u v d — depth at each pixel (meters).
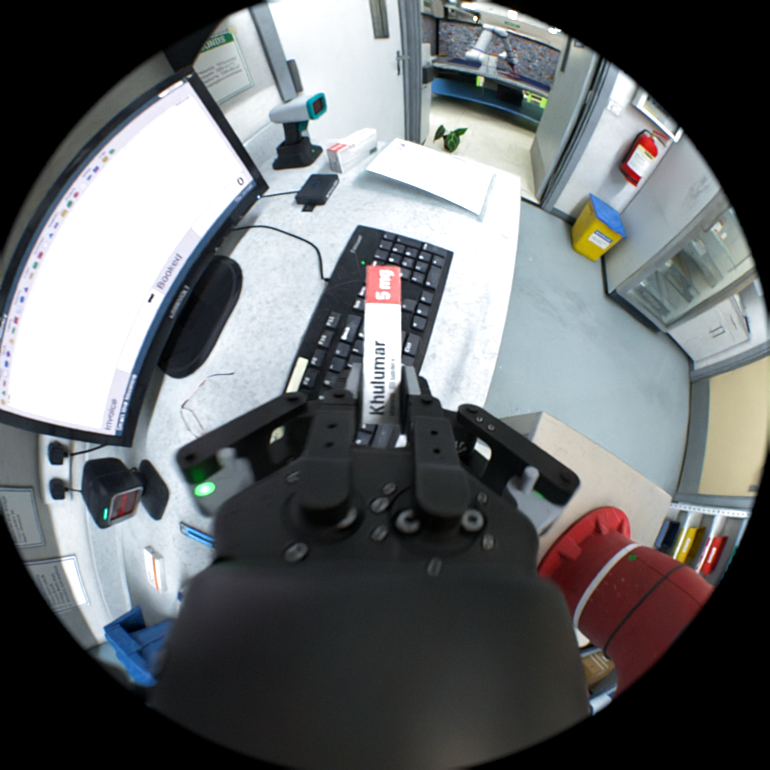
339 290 0.332
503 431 0.089
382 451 0.079
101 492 0.182
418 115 1.042
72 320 0.134
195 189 0.219
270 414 0.090
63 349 0.130
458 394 0.320
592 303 1.236
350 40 0.269
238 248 0.394
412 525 0.052
